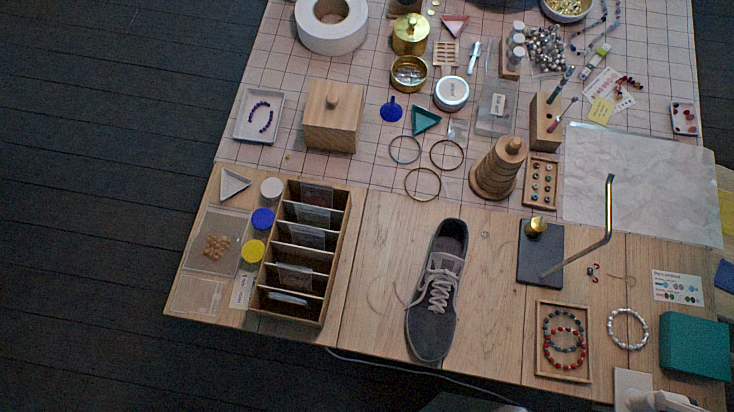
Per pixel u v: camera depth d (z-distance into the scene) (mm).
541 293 784
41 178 1674
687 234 822
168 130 1751
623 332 762
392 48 969
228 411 1397
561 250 800
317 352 1460
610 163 873
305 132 828
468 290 785
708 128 1771
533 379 734
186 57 1875
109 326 1486
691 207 841
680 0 1021
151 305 1511
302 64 953
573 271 798
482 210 839
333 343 751
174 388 1419
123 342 1468
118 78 1835
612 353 750
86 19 1941
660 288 788
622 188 854
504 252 810
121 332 1479
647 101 925
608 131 896
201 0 1986
